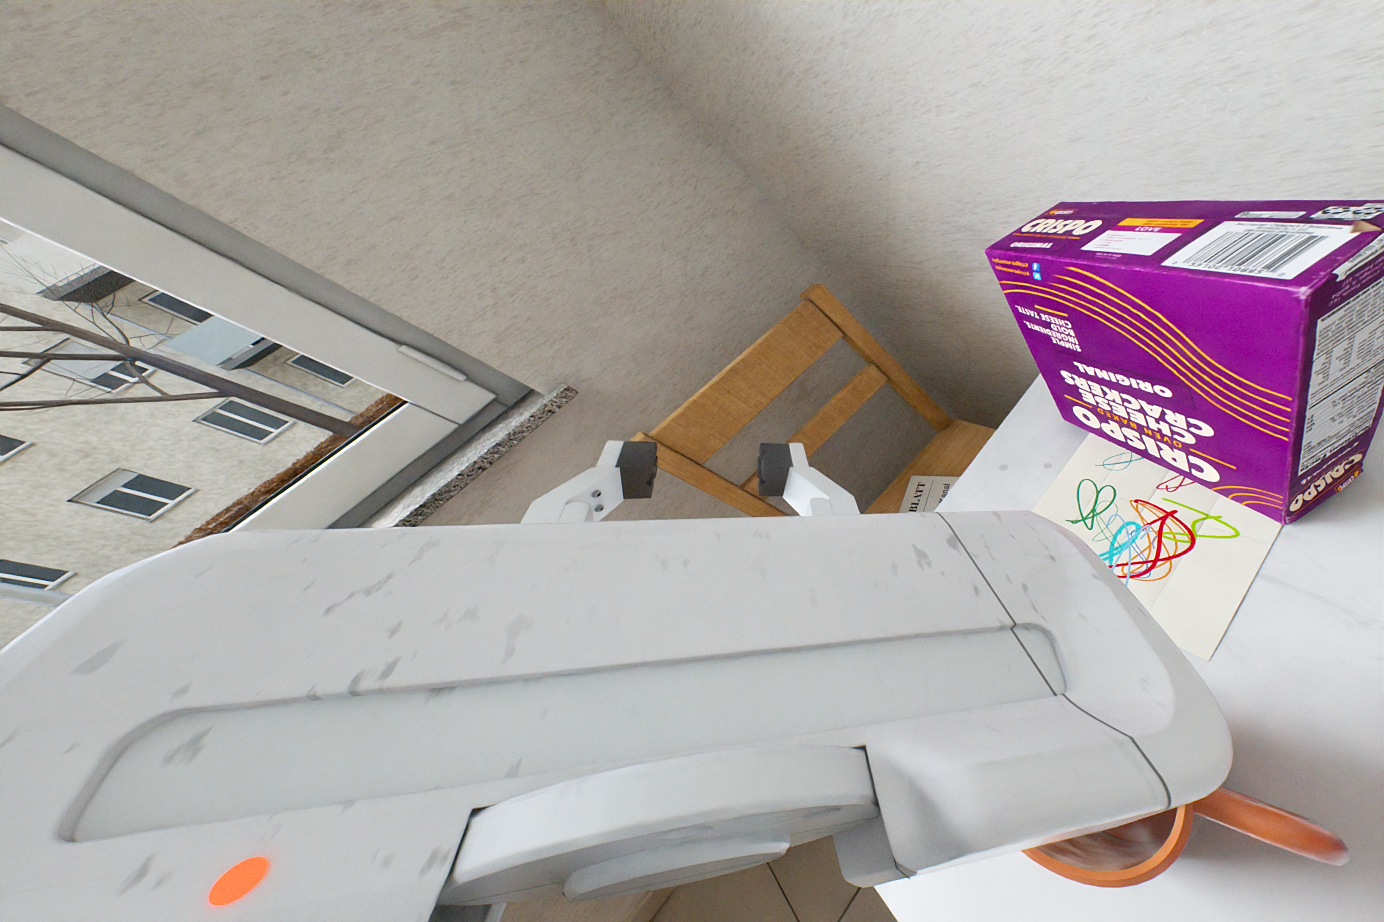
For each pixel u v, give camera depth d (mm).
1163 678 84
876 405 966
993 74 385
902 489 795
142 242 453
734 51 504
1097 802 63
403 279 499
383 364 574
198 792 58
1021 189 470
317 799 59
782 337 635
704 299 700
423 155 488
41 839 51
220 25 397
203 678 67
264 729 64
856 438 952
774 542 106
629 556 97
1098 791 64
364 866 53
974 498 383
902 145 499
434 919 64
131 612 73
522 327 571
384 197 477
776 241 751
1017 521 127
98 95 370
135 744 61
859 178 578
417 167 487
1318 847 138
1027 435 403
